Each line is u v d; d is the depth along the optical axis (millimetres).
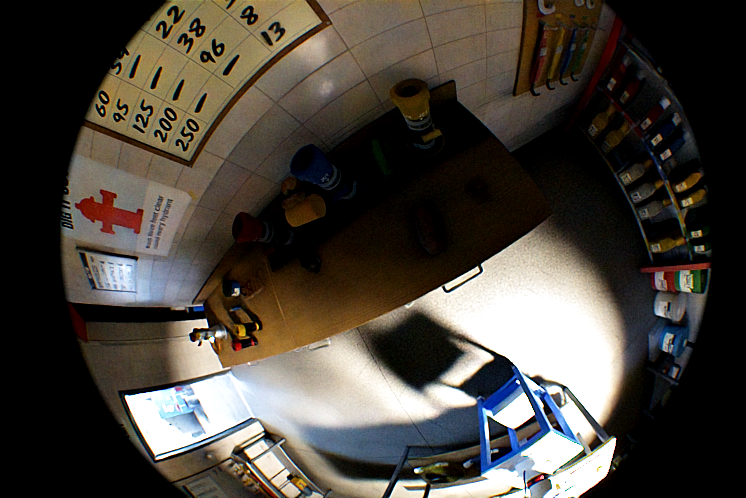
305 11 170
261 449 1426
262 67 244
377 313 577
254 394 1878
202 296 929
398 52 357
